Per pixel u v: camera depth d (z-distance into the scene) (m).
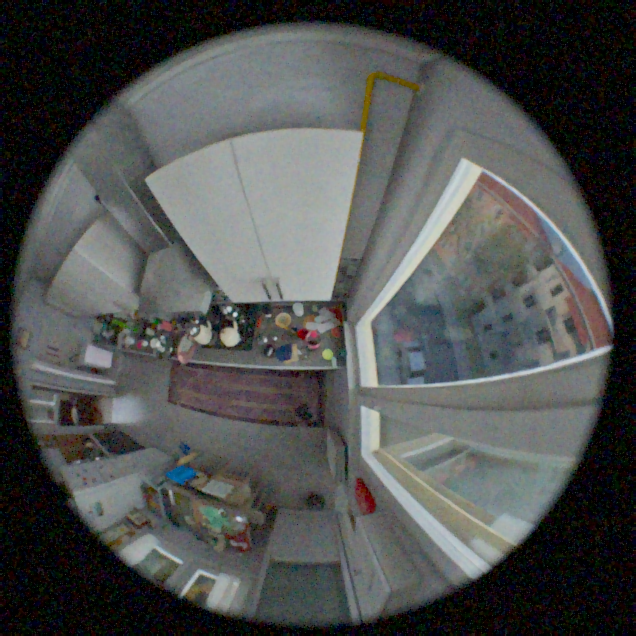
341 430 1.431
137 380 1.844
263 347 1.305
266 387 1.985
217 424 1.734
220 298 1.354
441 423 0.271
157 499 0.567
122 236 0.431
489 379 0.180
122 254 0.467
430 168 0.225
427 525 0.152
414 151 0.242
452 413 0.244
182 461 1.172
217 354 1.268
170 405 1.760
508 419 0.104
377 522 0.307
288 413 1.854
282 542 0.654
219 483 0.913
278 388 1.985
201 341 1.159
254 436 1.709
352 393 1.070
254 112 0.199
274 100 0.170
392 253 0.576
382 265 0.653
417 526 0.169
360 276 0.971
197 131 0.202
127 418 1.490
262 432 1.739
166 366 2.018
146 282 0.542
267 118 0.229
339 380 1.699
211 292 0.666
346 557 0.473
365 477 0.654
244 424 1.768
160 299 0.567
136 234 0.374
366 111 0.183
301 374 2.067
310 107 0.203
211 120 0.184
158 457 1.173
